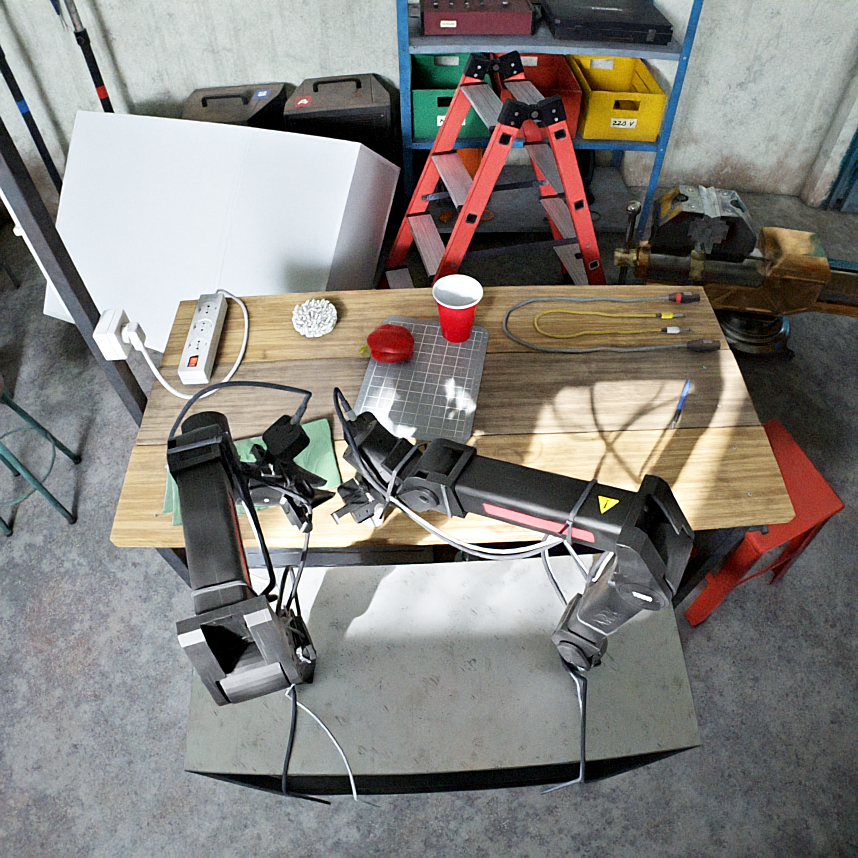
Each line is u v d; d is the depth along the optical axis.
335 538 1.016
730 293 2.128
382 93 2.258
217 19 2.204
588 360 1.239
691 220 1.940
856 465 1.959
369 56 2.386
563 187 1.670
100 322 0.999
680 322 1.304
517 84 1.670
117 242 1.970
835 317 2.396
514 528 1.023
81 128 1.945
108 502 1.912
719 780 1.403
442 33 1.942
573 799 1.398
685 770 1.425
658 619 0.943
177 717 1.519
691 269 2.132
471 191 1.613
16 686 1.544
